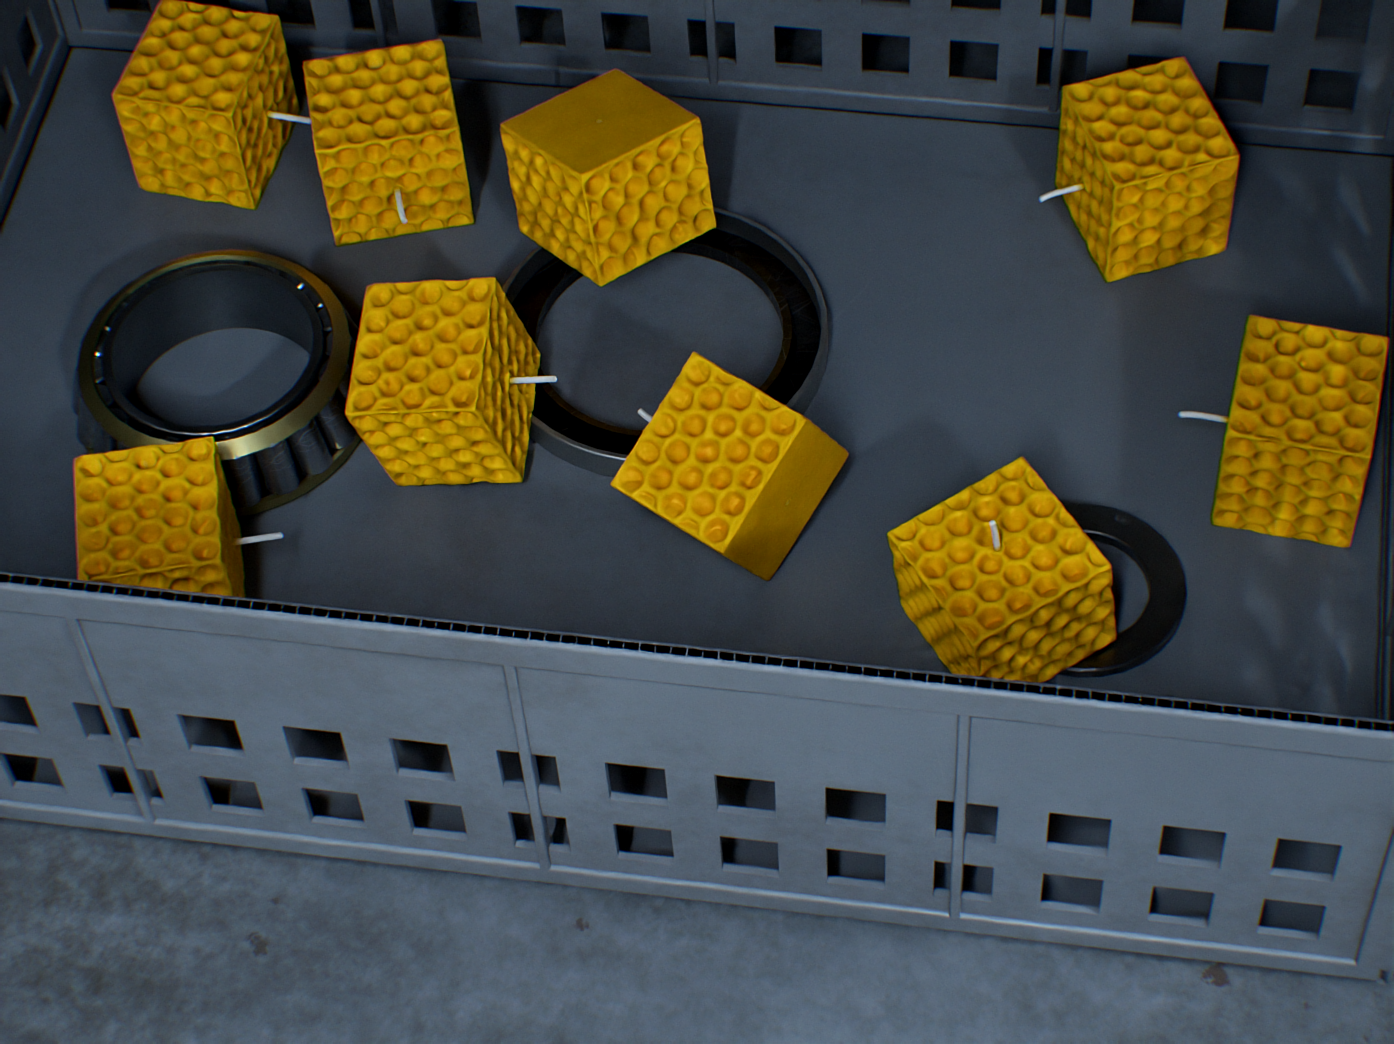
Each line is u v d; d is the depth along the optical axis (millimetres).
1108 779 958
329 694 992
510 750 1003
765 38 1266
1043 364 1201
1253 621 1123
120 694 1014
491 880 1086
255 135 1253
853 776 981
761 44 1269
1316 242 1232
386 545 1163
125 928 1082
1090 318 1214
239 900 1086
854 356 1208
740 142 1280
